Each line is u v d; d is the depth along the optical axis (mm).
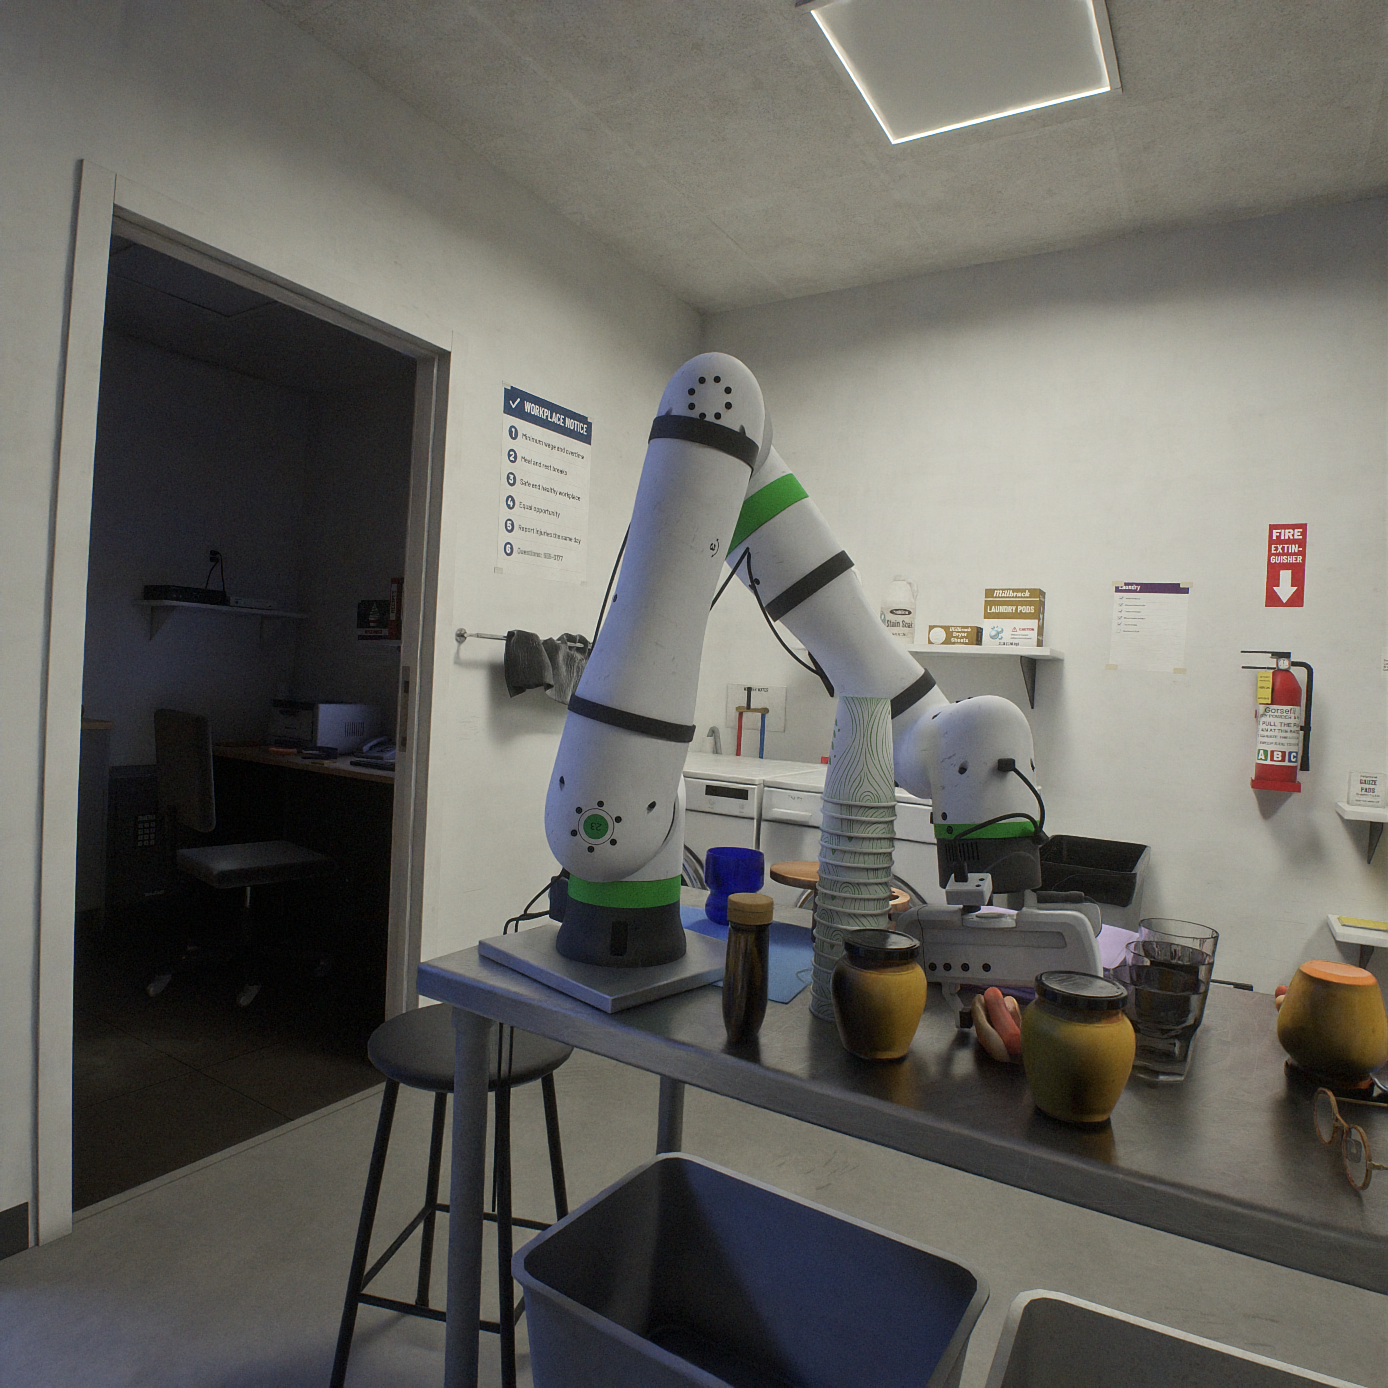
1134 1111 731
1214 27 1887
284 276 2057
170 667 4443
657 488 833
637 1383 981
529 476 2836
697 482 823
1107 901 2311
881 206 2747
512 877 2866
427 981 1011
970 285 3098
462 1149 1023
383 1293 1652
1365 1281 556
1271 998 1033
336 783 4228
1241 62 1988
